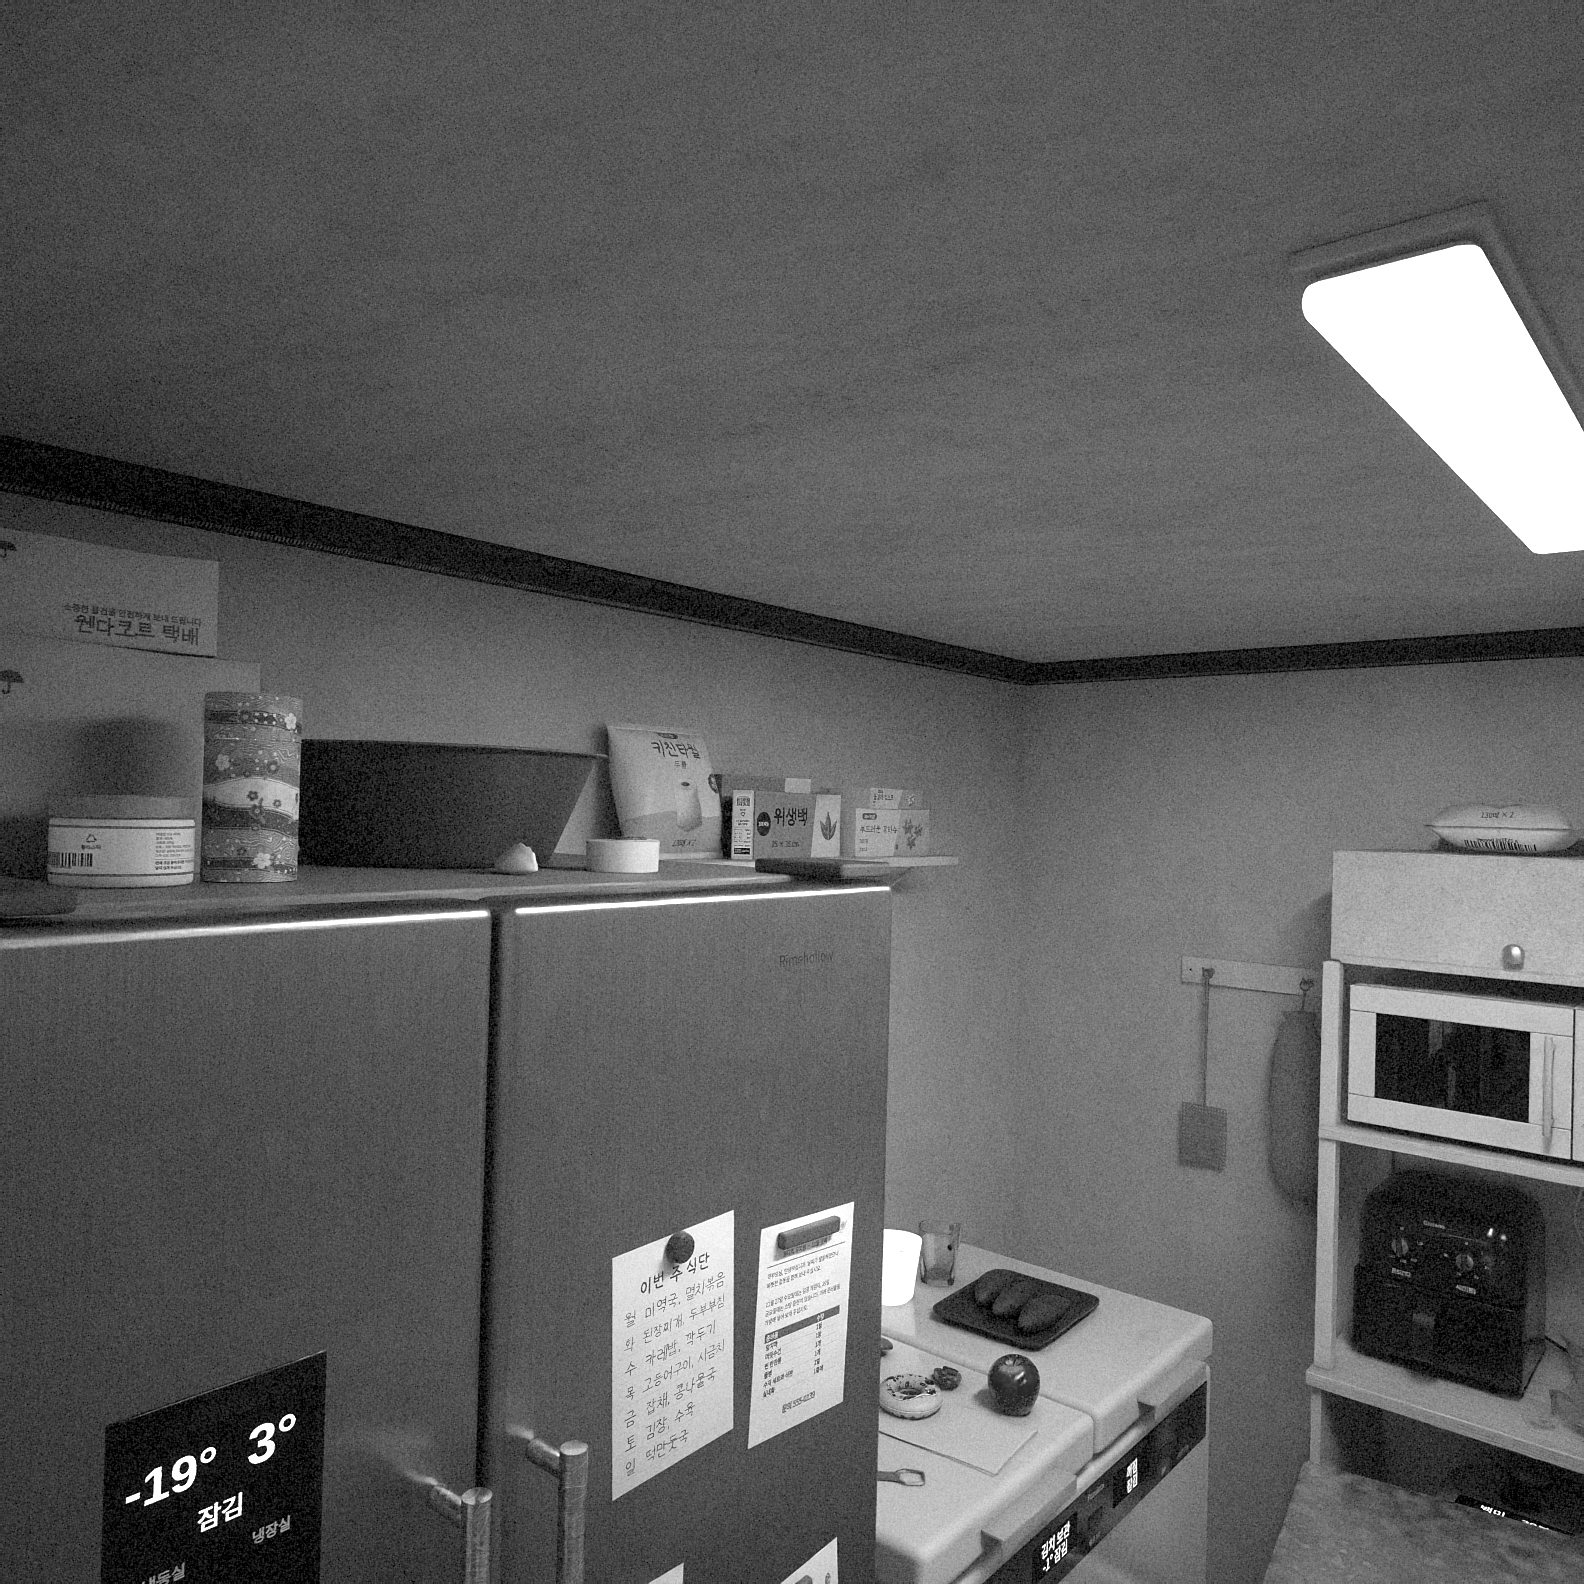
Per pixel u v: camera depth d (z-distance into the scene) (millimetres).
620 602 2009
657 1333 1053
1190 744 2783
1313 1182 2507
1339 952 2180
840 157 693
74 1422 698
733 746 2239
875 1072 1296
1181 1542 2043
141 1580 726
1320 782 2590
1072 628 2422
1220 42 582
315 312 936
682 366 1031
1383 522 1502
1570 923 1948
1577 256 790
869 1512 1298
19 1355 676
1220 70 603
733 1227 1126
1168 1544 2001
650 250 816
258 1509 780
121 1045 715
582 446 1270
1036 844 3040
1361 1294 2182
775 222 772
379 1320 847
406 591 1714
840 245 802
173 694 1060
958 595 2087
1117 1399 1841
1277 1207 2628
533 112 656
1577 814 2281
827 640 2429
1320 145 668
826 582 1999
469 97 644
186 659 1069
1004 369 1018
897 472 1337
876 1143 1299
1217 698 2743
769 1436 1170
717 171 712
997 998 2984
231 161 715
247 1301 775
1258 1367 2646
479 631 1809
